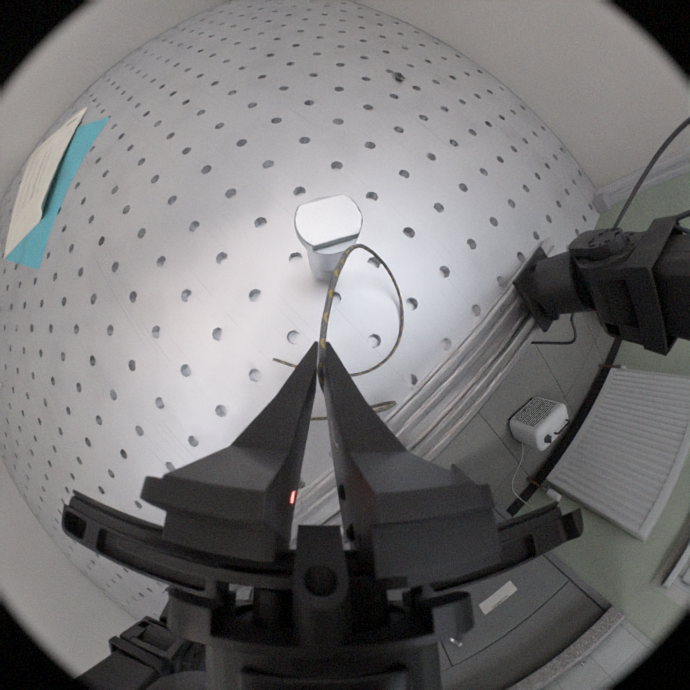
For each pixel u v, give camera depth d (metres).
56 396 0.187
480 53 0.212
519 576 0.381
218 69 0.197
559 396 1.051
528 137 0.247
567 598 0.230
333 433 0.088
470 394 0.219
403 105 0.226
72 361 0.192
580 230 0.258
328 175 0.220
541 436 0.796
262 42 0.200
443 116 0.232
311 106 0.215
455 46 0.227
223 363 0.215
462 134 0.235
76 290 0.190
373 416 0.075
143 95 0.183
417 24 0.216
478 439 0.999
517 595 0.336
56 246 0.181
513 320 0.243
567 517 0.051
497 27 0.140
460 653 0.274
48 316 0.183
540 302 0.206
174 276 0.207
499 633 0.269
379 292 0.228
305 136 0.216
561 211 0.253
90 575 0.183
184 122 0.198
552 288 0.183
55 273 0.184
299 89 0.212
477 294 0.238
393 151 0.226
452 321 0.235
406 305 0.243
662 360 0.678
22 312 0.173
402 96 0.226
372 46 0.219
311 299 0.222
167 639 0.092
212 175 0.207
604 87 0.106
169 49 0.177
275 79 0.208
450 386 0.215
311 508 0.206
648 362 0.772
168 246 0.205
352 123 0.221
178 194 0.204
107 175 0.188
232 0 0.177
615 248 0.100
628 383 0.789
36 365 0.180
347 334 0.225
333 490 0.208
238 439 0.061
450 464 0.988
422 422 0.235
